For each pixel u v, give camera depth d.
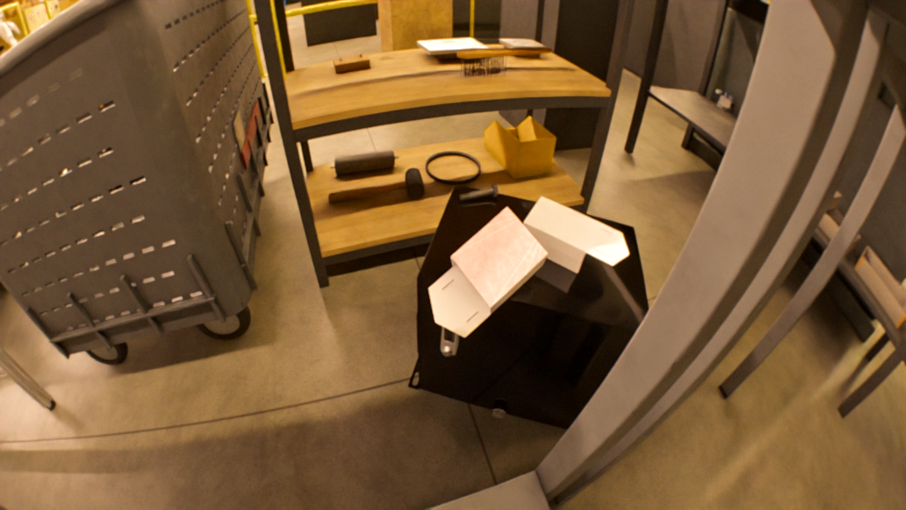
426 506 0.631
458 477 0.665
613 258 0.493
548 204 0.584
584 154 1.474
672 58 2.023
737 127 0.115
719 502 0.521
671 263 1.005
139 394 0.801
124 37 0.330
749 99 0.103
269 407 0.784
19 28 1.561
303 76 0.918
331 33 3.160
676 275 0.179
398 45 1.957
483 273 0.487
